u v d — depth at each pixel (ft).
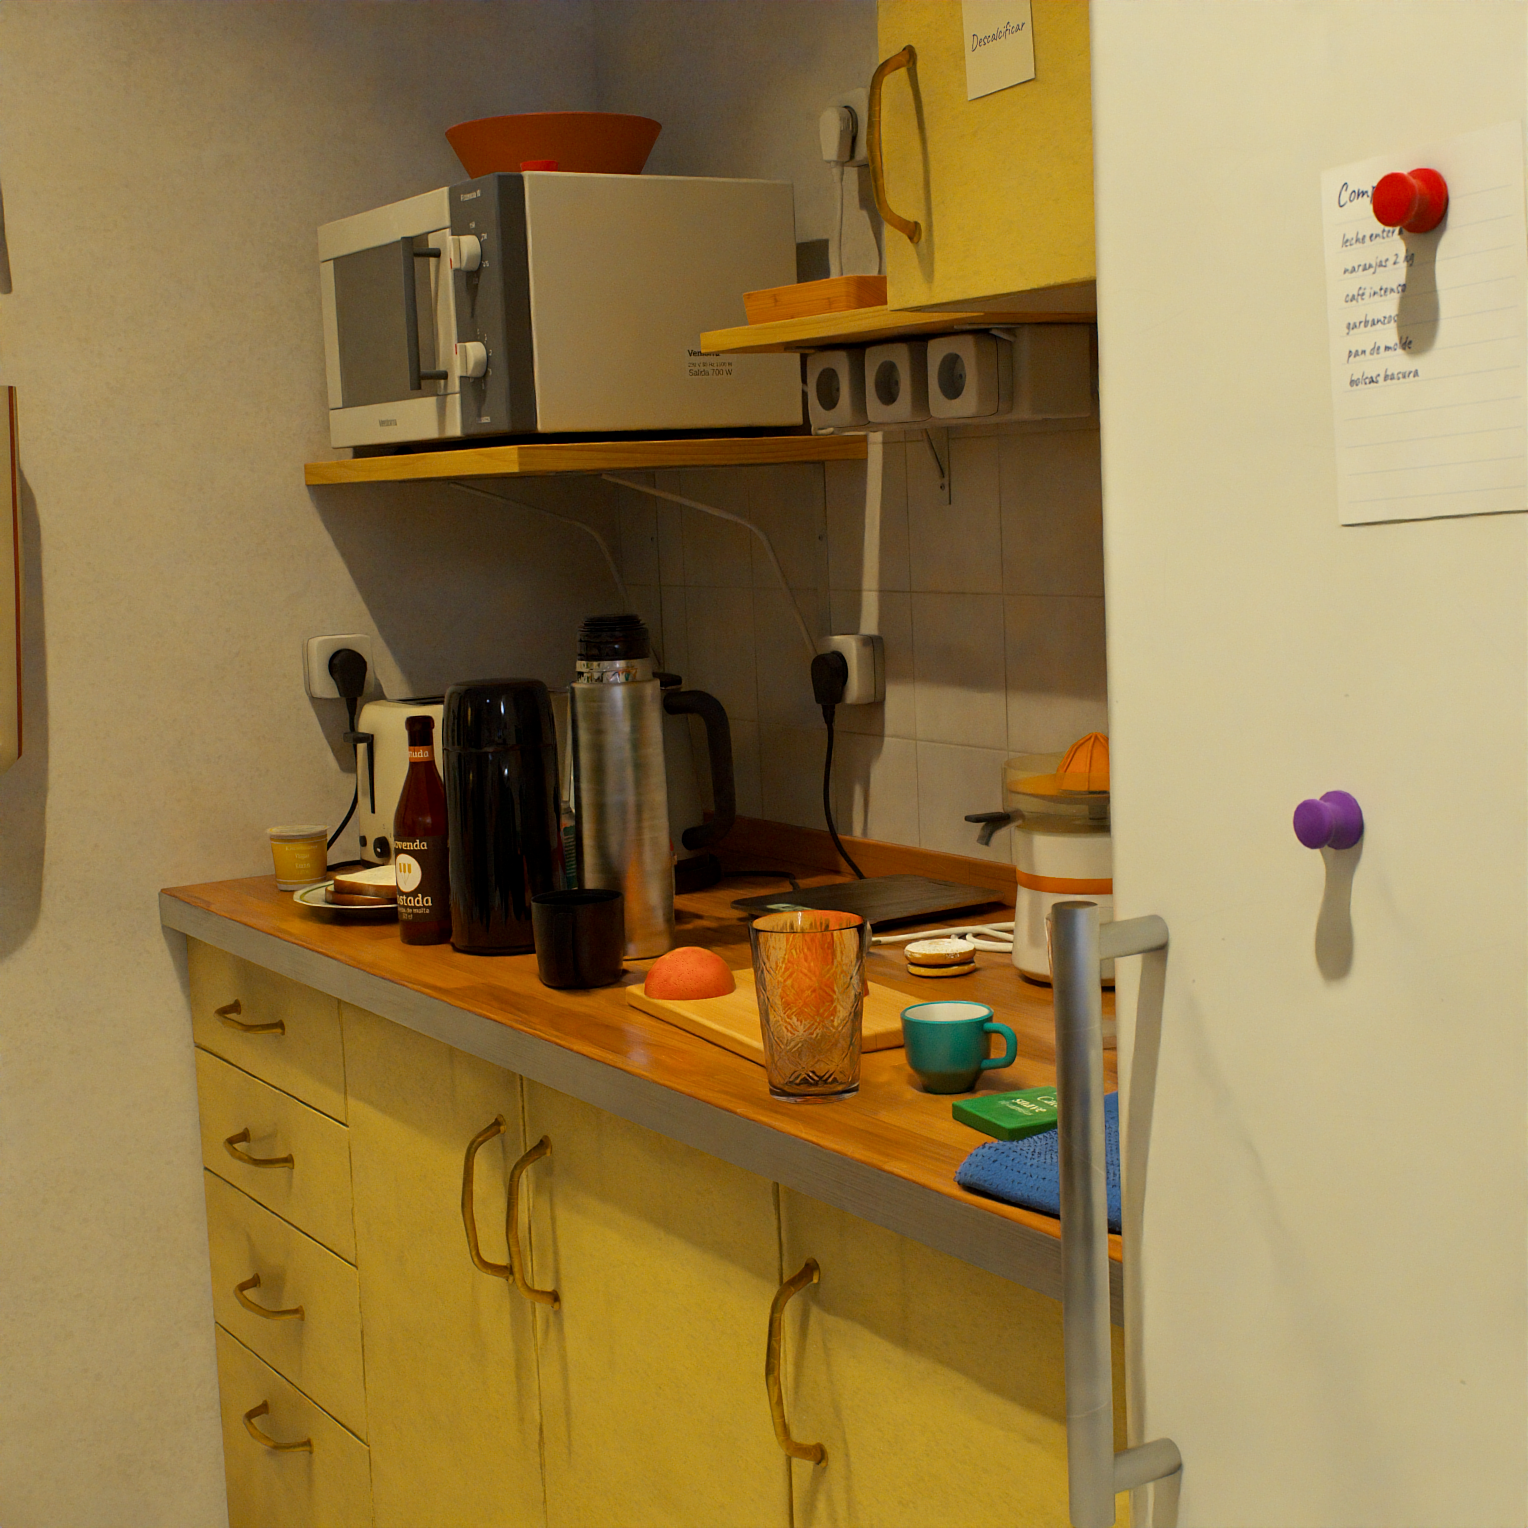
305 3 8.590
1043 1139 4.583
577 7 9.173
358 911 7.659
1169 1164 3.711
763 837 8.622
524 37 9.063
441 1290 6.888
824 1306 5.095
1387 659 3.223
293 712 8.769
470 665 9.139
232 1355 8.609
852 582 8.054
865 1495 5.030
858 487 7.968
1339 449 3.257
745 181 7.758
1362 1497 3.422
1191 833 3.592
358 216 8.192
